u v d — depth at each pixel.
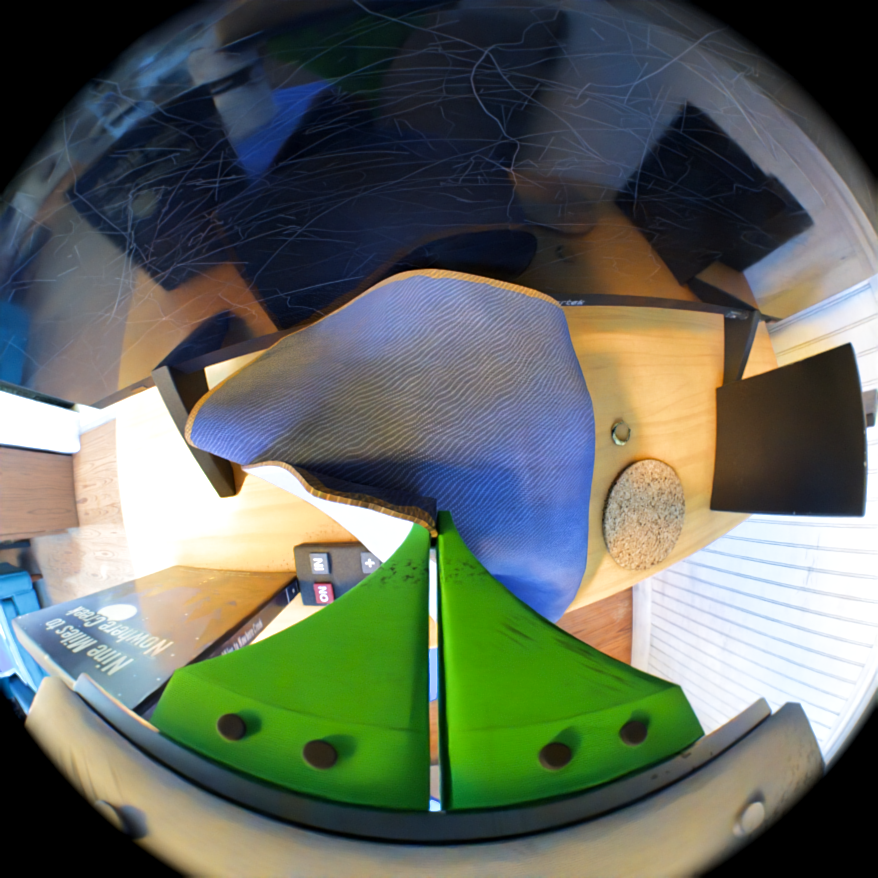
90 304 0.064
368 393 0.111
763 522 0.374
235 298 0.114
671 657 0.612
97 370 0.107
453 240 0.115
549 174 0.079
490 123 0.057
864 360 0.126
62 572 0.593
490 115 0.054
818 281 0.108
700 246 0.113
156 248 0.064
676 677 0.569
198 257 0.080
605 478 0.245
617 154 0.065
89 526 0.661
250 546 0.214
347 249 0.107
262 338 0.159
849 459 0.089
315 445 0.100
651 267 0.142
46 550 0.580
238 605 0.140
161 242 0.063
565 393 0.121
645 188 0.080
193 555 0.207
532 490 0.116
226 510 0.215
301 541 0.219
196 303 0.105
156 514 0.206
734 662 0.377
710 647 0.470
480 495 0.111
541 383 0.120
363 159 0.065
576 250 0.128
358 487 0.074
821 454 0.121
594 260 0.137
